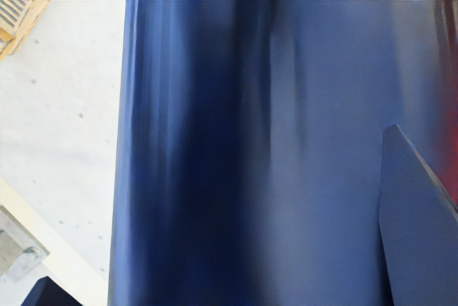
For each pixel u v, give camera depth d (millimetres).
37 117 1639
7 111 1657
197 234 127
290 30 135
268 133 128
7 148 1698
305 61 132
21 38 1547
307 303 116
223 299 121
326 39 133
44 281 134
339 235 119
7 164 1717
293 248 120
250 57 135
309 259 118
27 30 1535
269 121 129
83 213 1707
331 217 120
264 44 135
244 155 129
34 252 1774
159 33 150
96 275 1769
